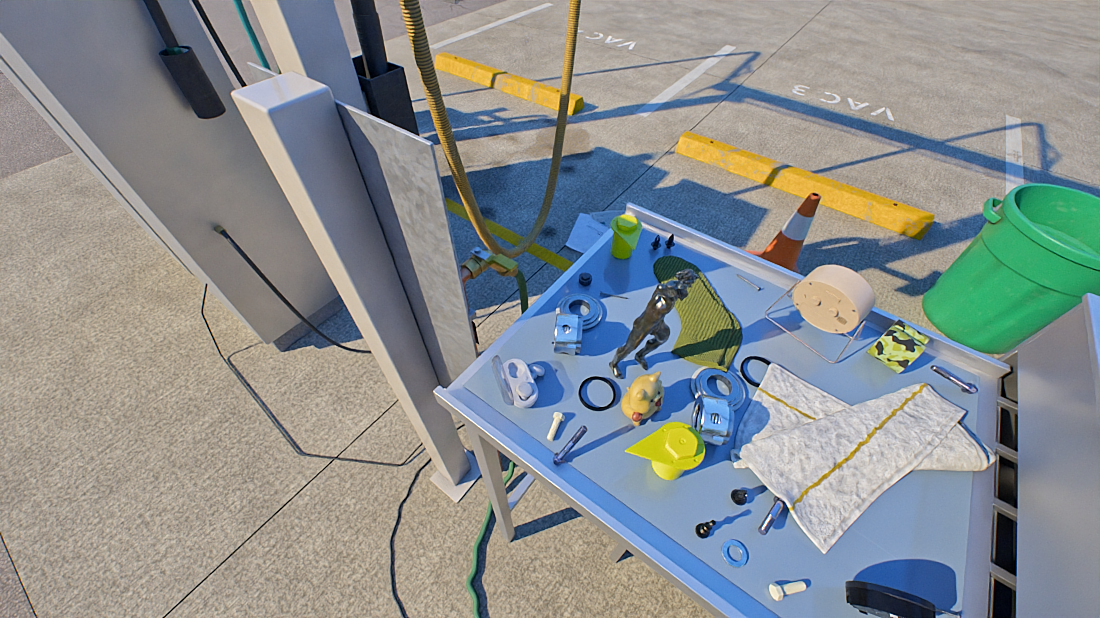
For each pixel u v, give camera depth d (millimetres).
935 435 547
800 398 608
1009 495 726
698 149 2746
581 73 3681
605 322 700
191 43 1049
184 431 1513
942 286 1838
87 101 948
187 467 1430
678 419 589
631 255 808
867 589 413
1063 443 473
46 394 1598
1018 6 5534
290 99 451
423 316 772
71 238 2189
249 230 1385
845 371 644
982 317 1692
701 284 747
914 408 583
